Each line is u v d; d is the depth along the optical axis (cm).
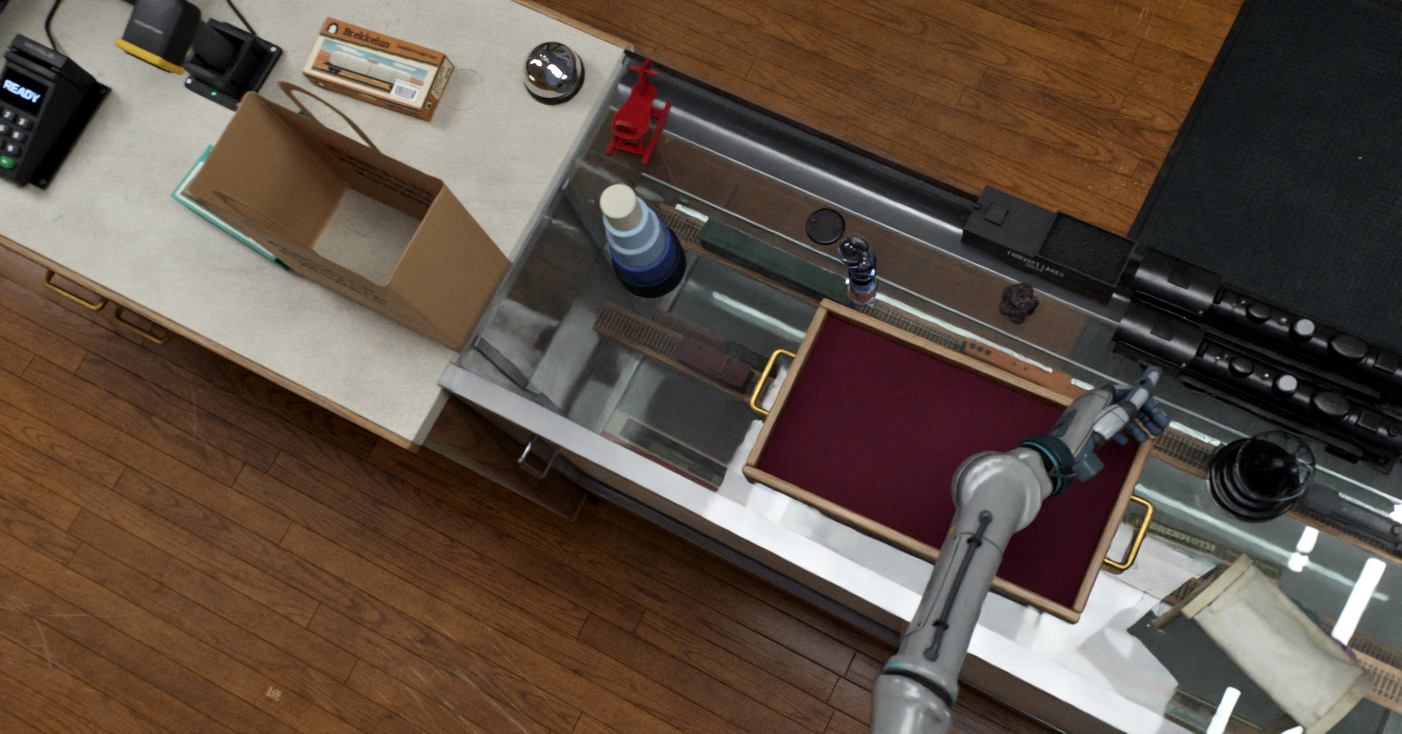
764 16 275.8
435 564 255.6
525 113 174.0
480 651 250.1
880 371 154.7
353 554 258.3
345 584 257.0
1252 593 130.3
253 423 268.0
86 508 268.0
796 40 273.5
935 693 112.8
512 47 176.7
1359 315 243.9
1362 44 256.6
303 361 169.2
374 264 171.4
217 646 257.2
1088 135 259.9
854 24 272.6
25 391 276.2
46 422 273.9
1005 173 260.2
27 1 188.0
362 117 177.0
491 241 159.3
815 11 274.5
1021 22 267.8
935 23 270.2
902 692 112.2
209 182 149.2
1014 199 152.0
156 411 271.4
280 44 181.3
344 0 181.8
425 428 166.6
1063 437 130.3
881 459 152.0
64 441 272.3
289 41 181.3
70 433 272.6
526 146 172.8
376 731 249.0
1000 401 151.9
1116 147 258.5
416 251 143.5
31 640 262.5
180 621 259.5
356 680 251.9
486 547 255.1
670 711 242.6
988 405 152.0
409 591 254.9
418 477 260.5
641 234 147.3
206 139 179.1
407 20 179.7
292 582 258.5
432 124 175.4
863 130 266.5
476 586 253.4
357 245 172.4
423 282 148.1
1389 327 242.7
